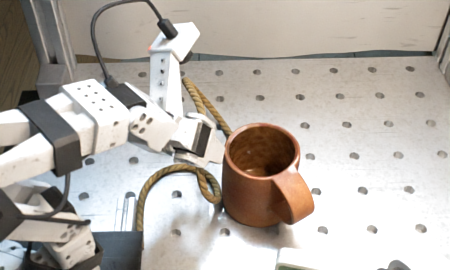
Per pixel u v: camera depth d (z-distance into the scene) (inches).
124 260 22.68
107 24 30.93
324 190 26.16
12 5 96.42
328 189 26.20
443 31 31.76
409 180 26.49
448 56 30.53
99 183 26.60
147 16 30.73
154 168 27.17
